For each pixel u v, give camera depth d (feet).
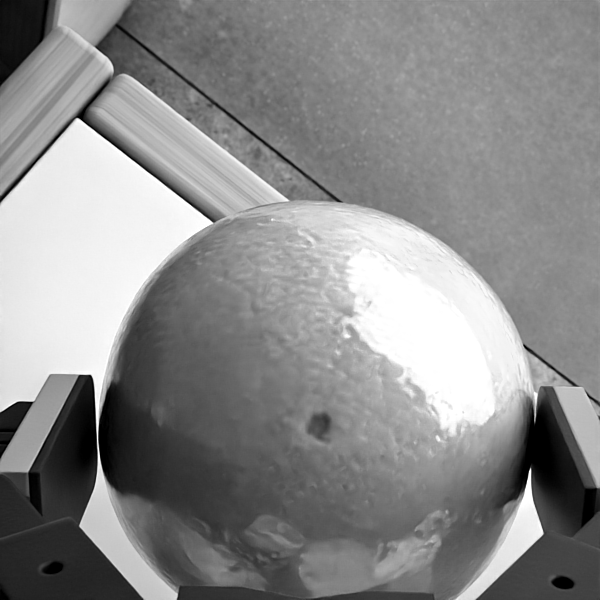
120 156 0.995
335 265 0.591
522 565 0.435
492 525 0.612
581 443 0.570
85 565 0.430
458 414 0.577
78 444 0.617
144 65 4.047
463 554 0.602
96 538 0.914
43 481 0.543
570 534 0.560
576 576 0.429
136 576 0.915
